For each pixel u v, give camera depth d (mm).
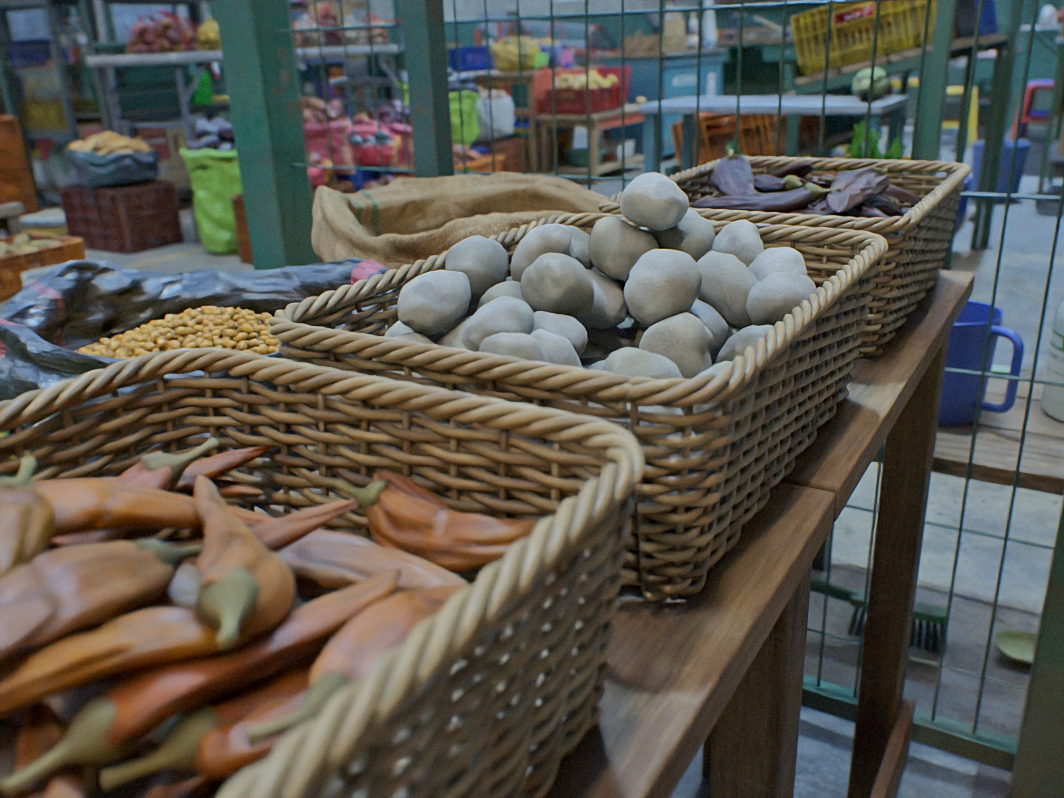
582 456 324
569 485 328
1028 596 1614
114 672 228
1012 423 1270
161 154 5902
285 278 850
